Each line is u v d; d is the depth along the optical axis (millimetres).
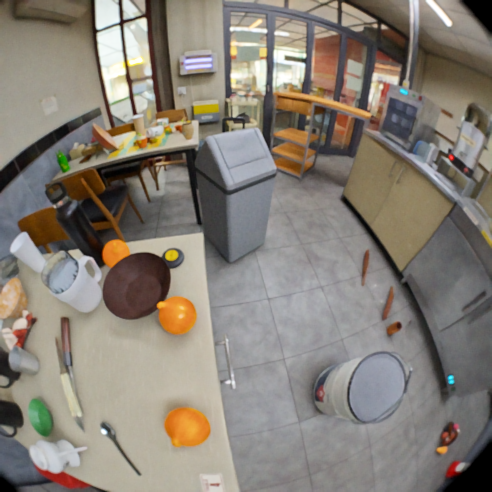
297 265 1339
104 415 213
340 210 1768
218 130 2170
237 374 860
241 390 797
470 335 362
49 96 744
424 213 848
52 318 345
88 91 1272
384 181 1198
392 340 860
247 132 924
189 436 173
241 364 899
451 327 539
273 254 1414
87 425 183
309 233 1554
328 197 1919
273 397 758
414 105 734
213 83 1708
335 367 739
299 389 773
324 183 2121
